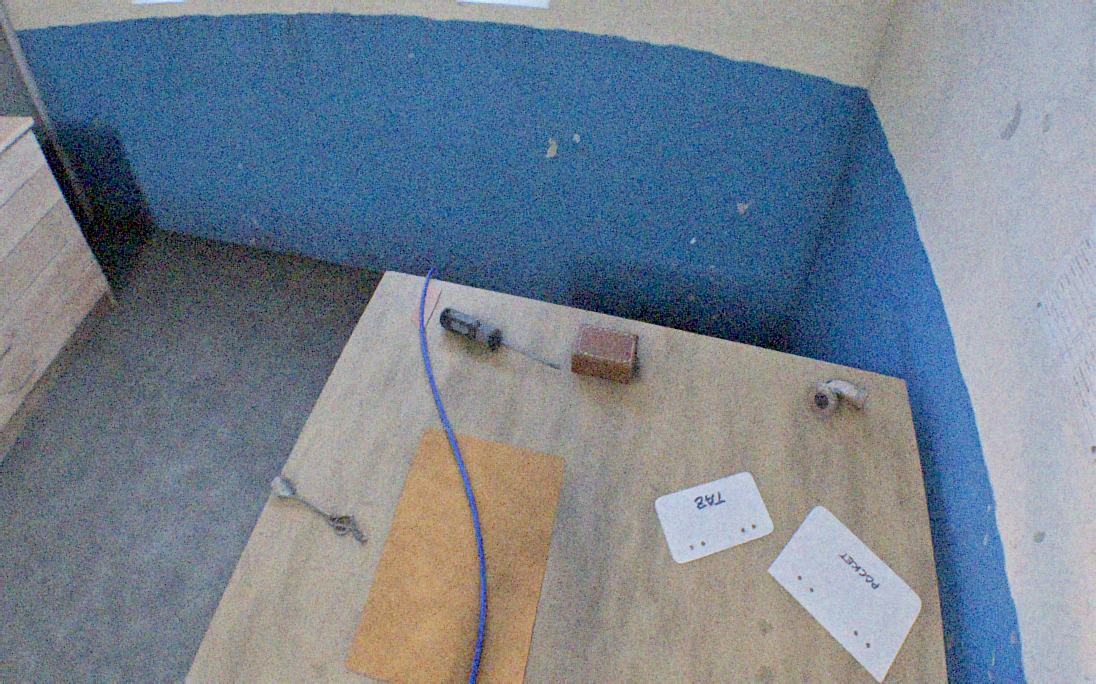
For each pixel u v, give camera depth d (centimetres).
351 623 62.1
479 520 70.5
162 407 178.0
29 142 153.1
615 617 63.5
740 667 59.7
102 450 166.2
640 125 155.7
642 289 193.9
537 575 66.3
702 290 187.7
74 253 180.8
